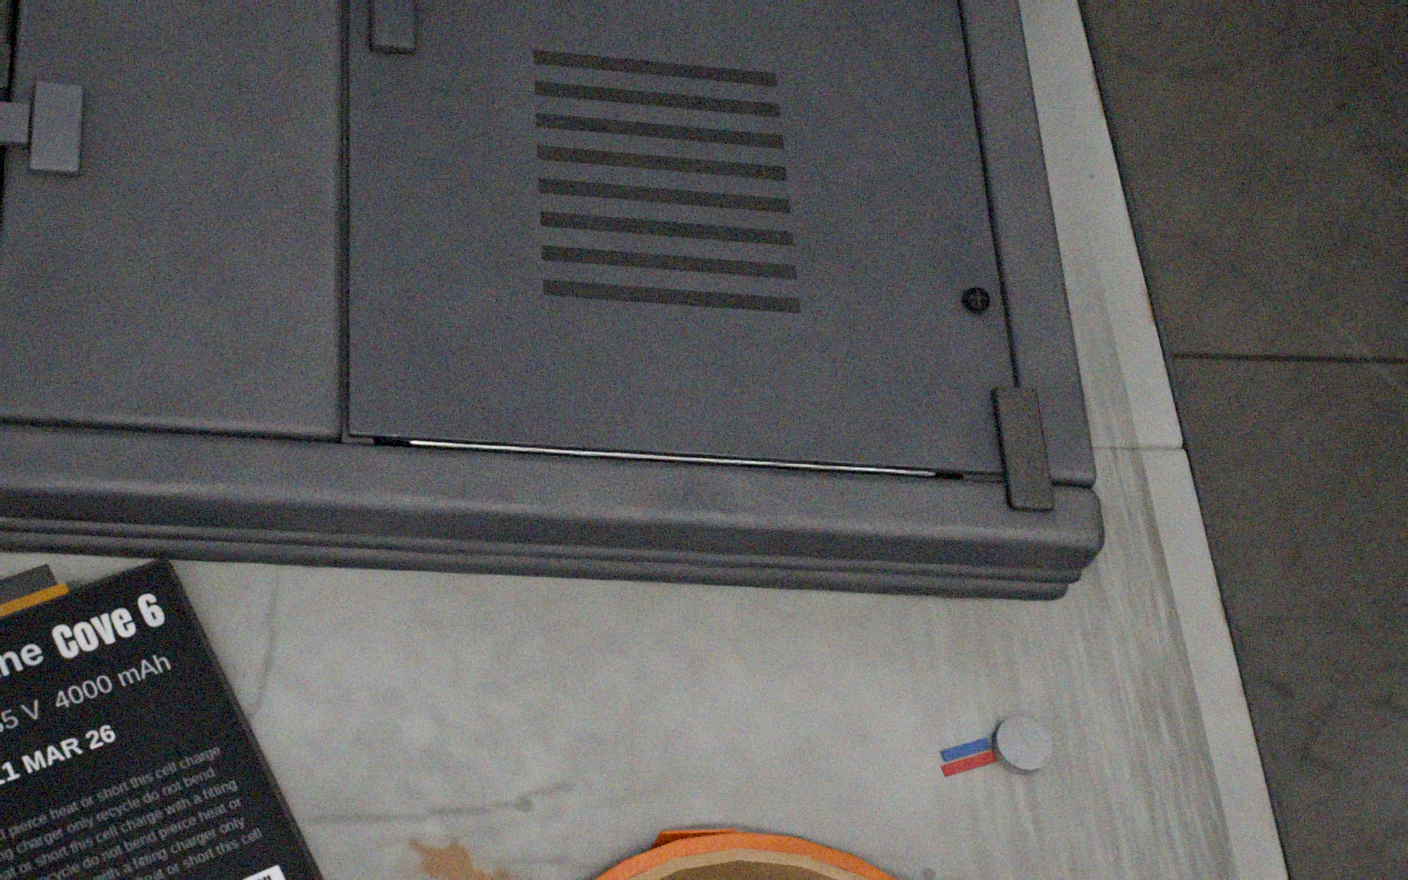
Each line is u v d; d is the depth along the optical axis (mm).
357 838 398
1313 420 1488
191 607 405
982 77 476
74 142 420
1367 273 1555
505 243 433
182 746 392
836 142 461
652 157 449
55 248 411
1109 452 469
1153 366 482
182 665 399
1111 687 444
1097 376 477
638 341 429
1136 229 498
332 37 446
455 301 424
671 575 430
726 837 402
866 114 466
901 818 422
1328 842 1348
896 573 434
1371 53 1649
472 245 431
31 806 382
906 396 436
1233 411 1477
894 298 446
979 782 429
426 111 443
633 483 414
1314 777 1366
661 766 416
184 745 393
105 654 397
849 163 459
